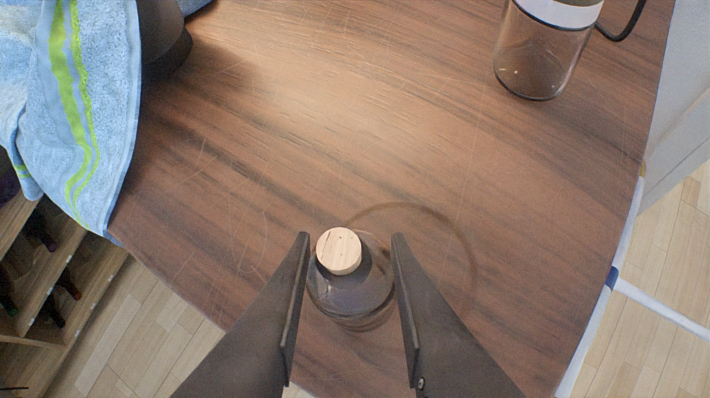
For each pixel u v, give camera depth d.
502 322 0.220
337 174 0.267
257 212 0.263
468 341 0.101
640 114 0.262
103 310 1.163
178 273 0.252
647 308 0.990
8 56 0.334
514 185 0.251
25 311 0.878
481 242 0.240
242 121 0.292
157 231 0.265
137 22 0.236
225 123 0.293
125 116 0.258
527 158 0.258
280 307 0.116
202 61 0.322
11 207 0.760
